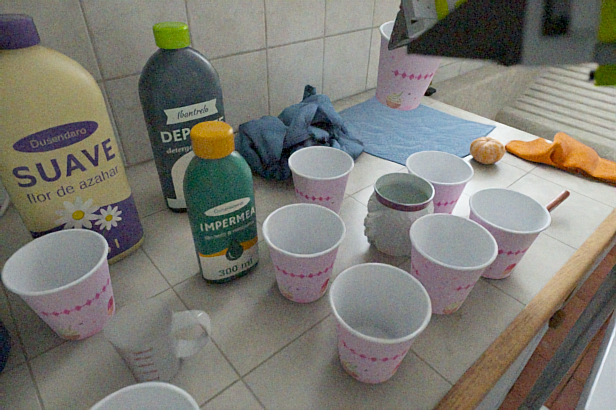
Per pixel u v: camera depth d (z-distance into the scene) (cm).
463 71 128.8
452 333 42.6
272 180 66.1
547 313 45.1
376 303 40.7
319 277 42.8
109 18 56.3
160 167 53.6
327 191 52.6
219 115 53.7
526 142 79.0
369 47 94.3
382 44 48.4
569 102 133.9
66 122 38.5
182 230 55.2
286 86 83.2
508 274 49.2
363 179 67.1
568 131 125.5
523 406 113.6
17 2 49.0
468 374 38.6
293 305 45.1
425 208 47.8
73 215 43.1
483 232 43.3
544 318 44.6
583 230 57.4
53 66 36.6
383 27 49.4
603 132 121.3
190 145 52.7
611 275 82.3
